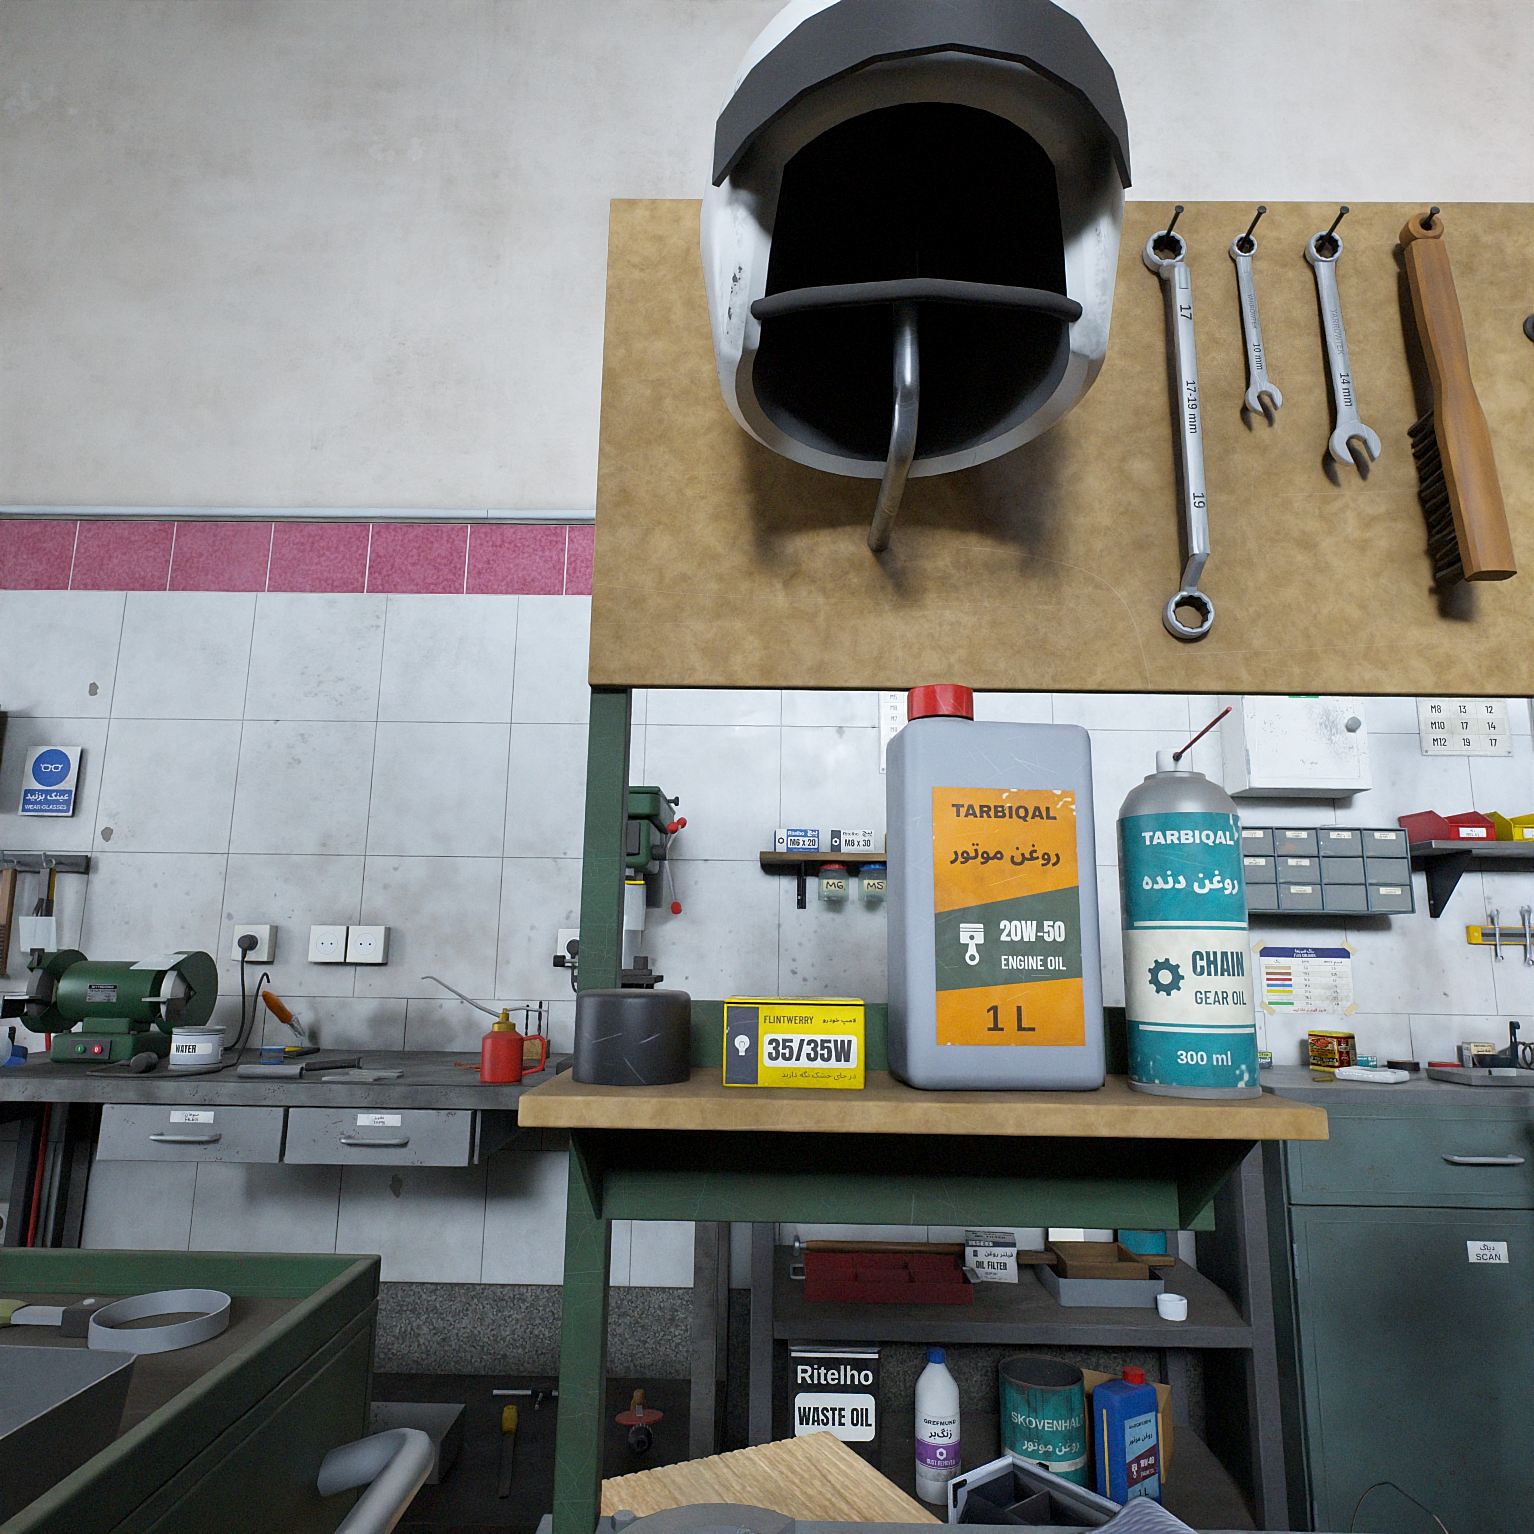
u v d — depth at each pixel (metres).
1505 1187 1.880
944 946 0.546
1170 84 2.863
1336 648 0.669
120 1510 0.419
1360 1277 1.853
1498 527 0.632
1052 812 0.565
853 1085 0.541
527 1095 0.501
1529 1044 2.267
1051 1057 0.540
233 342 2.750
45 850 2.490
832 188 0.638
